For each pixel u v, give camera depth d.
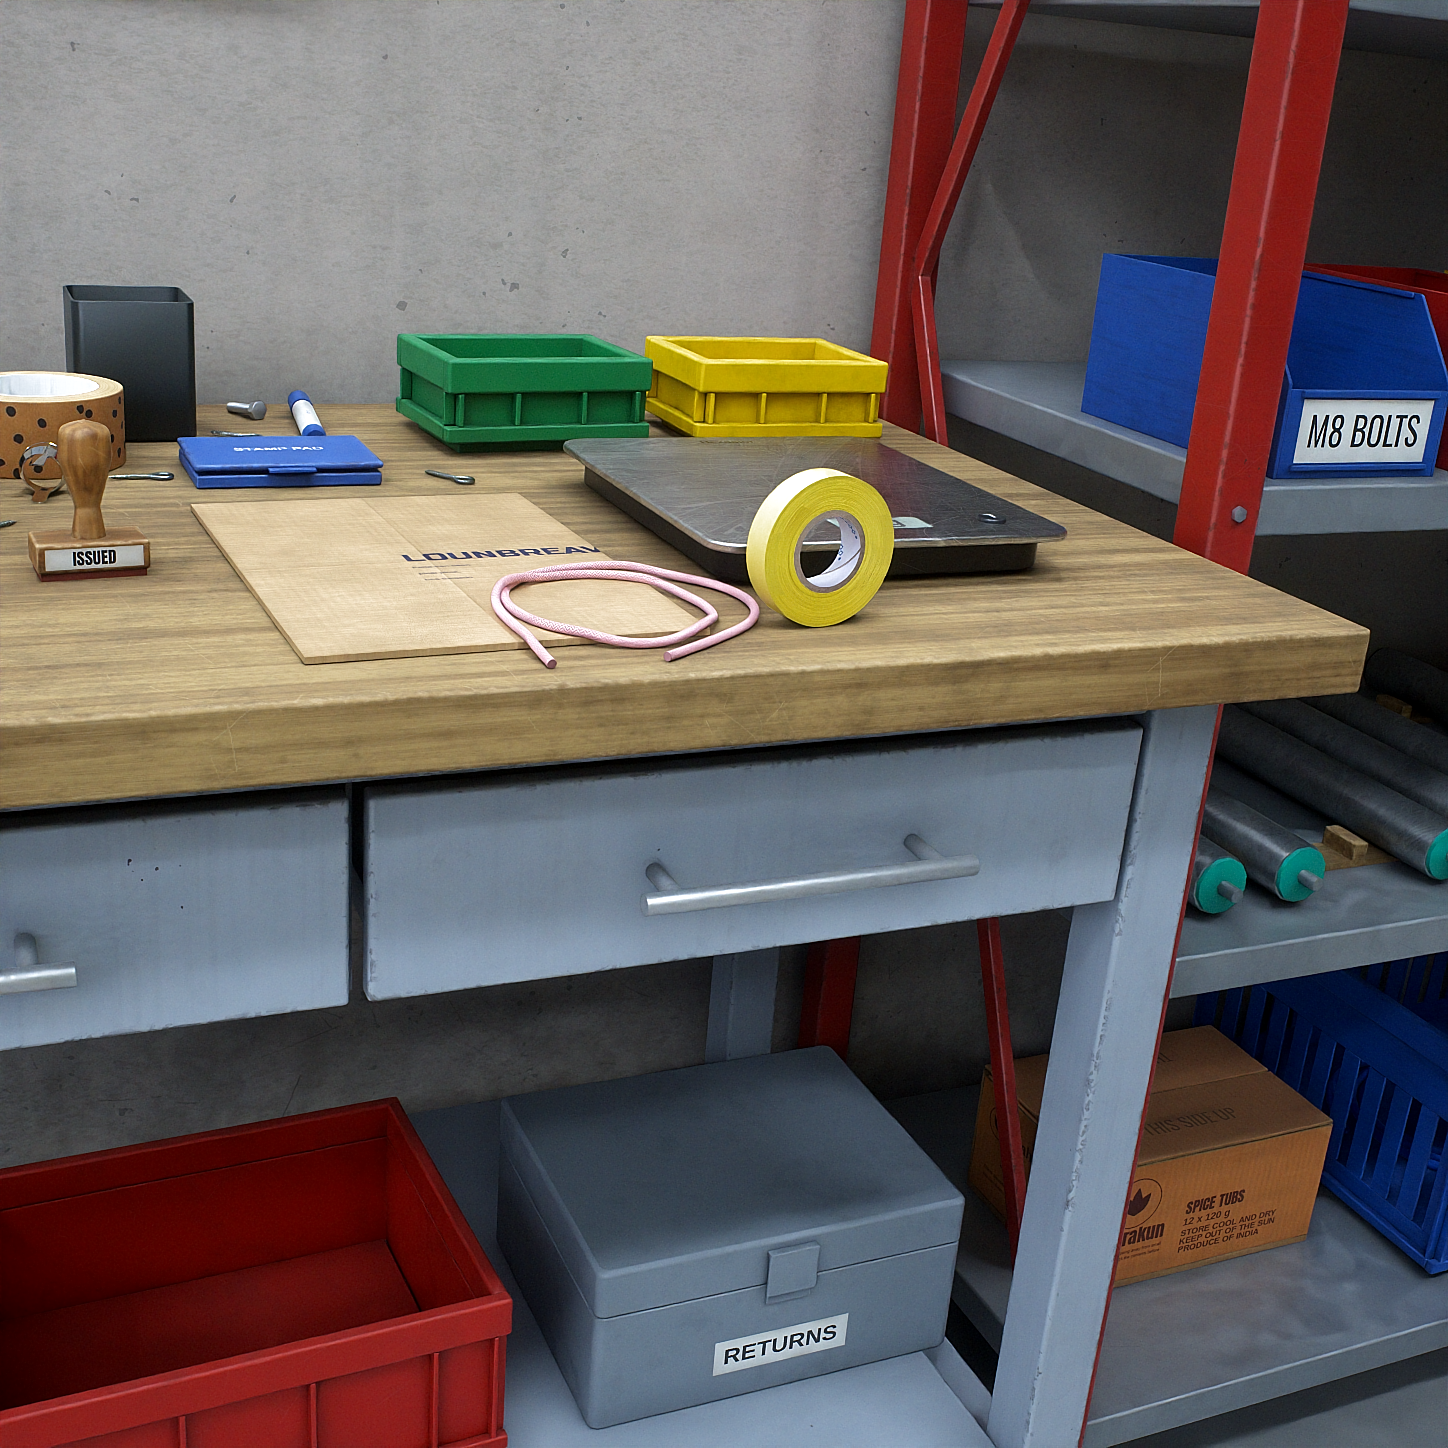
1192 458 1.198
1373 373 1.323
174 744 0.766
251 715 0.775
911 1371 1.364
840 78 1.528
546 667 0.851
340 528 1.045
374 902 0.898
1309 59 1.088
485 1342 1.210
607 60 1.443
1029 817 1.053
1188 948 1.338
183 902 0.857
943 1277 1.365
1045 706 0.951
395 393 1.470
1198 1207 1.654
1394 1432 1.660
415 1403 1.201
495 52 1.405
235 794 1.102
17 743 0.738
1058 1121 1.191
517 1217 1.406
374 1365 1.163
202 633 0.859
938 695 0.920
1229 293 1.151
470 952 0.931
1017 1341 1.259
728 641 0.912
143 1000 0.866
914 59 1.488
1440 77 1.783
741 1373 1.315
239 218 1.372
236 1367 1.115
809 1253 1.289
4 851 0.813
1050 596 1.041
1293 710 1.729
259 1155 1.368
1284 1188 1.694
